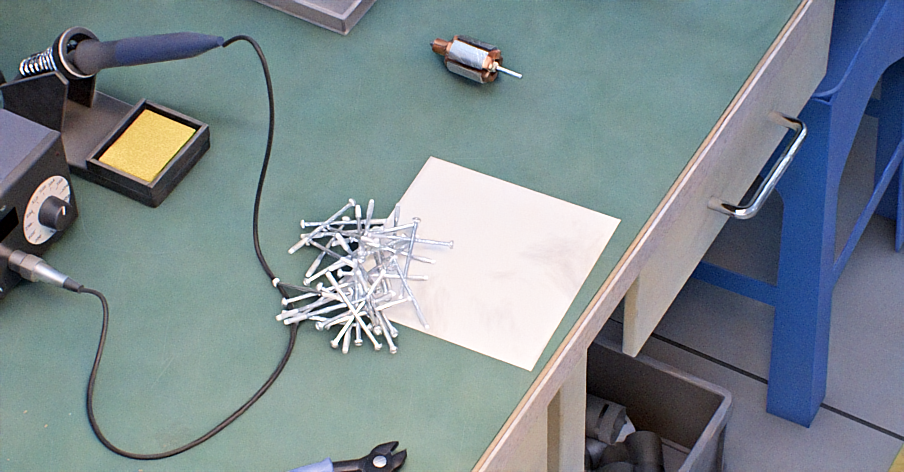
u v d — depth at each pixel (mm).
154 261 1616
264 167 1581
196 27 1777
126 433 1515
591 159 1671
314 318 1568
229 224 1638
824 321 2401
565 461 1798
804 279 2336
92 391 1534
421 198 1649
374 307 1561
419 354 1553
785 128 1932
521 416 1517
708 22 1764
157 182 1635
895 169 2504
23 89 1661
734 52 1741
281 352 1558
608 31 1761
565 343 1559
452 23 1772
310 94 1724
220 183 1665
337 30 1766
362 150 1683
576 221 1630
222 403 1530
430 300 1584
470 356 1551
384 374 1543
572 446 1800
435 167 1669
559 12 1777
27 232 1582
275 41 1764
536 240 1619
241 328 1573
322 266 1609
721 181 1817
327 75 1737
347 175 1667
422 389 1533
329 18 1760
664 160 1668
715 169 1789
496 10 1780
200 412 1525
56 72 1626
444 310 1578
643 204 1639
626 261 1605
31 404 1534
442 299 1585
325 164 1675
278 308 1584
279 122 1705
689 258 1817
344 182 1662
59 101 1647
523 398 1528
